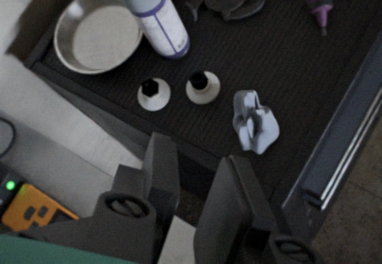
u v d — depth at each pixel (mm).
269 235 110
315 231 1203
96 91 741
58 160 720
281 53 685
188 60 718
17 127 757
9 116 768
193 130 679
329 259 1388
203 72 668
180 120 690
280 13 706
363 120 693
